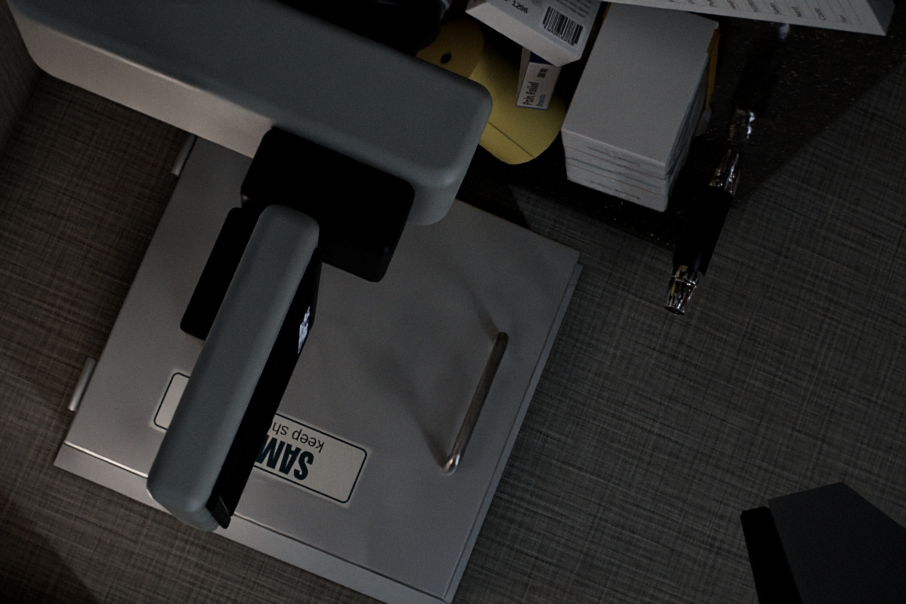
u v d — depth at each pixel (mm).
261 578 1415
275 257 515
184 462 502
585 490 1456
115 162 1463
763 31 1127
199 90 567
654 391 1477
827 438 1485
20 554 1398
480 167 1478
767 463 1476
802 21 1038
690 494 1464
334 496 1321
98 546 1406
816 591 96
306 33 570
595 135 1123
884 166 1534
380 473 1329
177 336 1331
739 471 1472
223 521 587
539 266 1370
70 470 1410
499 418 1345
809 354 1497
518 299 1363
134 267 1449
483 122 574
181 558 1411
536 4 1121
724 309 1496
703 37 1133
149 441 1314
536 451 1457
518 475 1452
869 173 1532
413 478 1330
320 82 567
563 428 1463
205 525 588
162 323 1331
